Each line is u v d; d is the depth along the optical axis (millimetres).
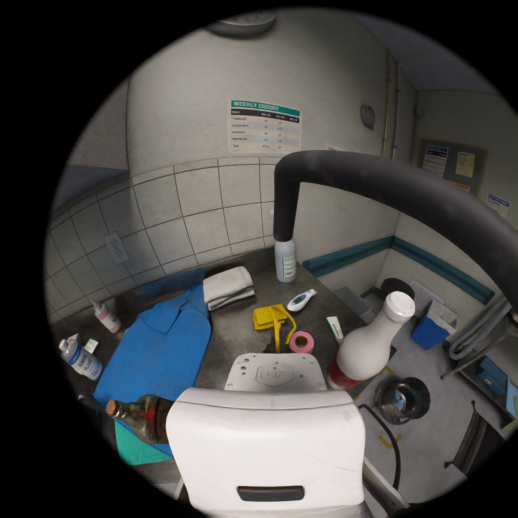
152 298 375
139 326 285
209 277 469
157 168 230
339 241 912
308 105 356
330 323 408
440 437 360
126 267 276
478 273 710
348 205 789
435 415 531
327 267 938
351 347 171
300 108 352
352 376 169
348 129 503
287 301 488
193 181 322
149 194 249
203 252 462
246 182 430
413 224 1169
